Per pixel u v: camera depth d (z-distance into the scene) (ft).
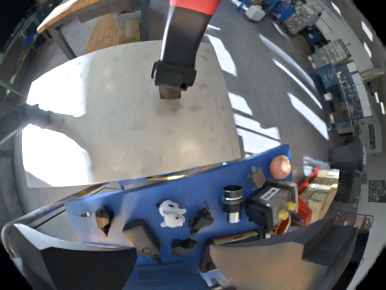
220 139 1.109
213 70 1.148
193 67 0.562
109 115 0.863
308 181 4.621
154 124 0.964
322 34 6.337
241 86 4.285
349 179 5.506
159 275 0.749
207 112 1.092
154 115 0.967
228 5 5.084
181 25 0.337
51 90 0.644
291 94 5.381
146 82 0.961
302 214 3.529
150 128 0.953
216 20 4.424
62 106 0.710
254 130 4.279
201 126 1.068
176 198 0.966
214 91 1.129
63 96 0.710
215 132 1.100
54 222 1.974
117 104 0.886
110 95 0.869
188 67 0.551
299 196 4.004
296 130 5.193
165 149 0.976
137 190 0.895
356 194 4.559
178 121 1.018
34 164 0.547
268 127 4.515
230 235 1.079
